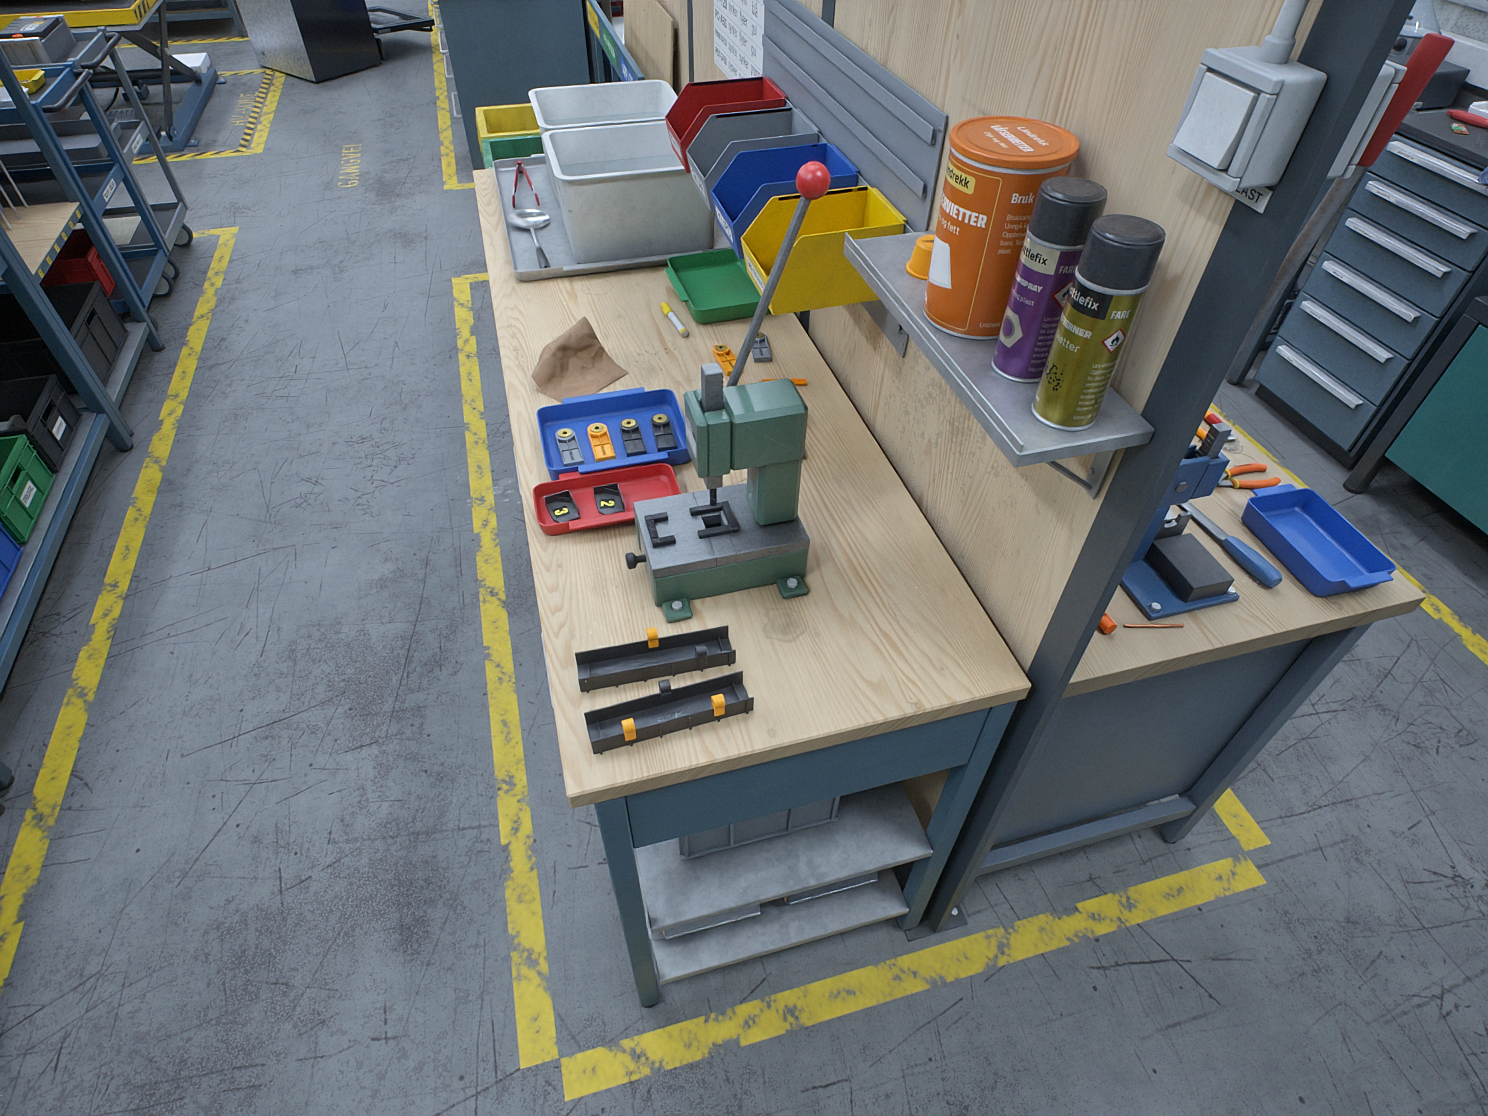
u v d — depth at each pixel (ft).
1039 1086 5.245
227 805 6.517
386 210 14.140
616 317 6.026
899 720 3.689
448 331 11.449
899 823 5.070
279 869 6.165
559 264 6.557
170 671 7.406
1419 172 8.060
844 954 5.788
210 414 10.066
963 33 3.490
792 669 3.841
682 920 4.654
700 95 5.800
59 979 5.621
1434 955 5.825
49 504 8.096
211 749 6.862
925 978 5.684
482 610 7.941
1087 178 2.926
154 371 10.694
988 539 4.089
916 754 4.014
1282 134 2.094
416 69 19.557
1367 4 1.909
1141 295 2.467
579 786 3.415
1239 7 2.230
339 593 8.074
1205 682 4.781
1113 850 6.337
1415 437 8.496
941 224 3.034
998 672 3.842
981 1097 5.201
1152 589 4.251
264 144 16.167
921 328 3.211
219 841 6.311
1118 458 3.044
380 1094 5.177
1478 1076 5.310
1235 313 2.421
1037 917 5.978
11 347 9.067
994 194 2.802
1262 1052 5.392
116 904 5.974
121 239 12.085
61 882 6.080
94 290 9.840
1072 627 3.523
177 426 9.893
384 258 12.924
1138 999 5.606
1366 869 6.254
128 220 12.525
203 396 10.323
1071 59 2.892
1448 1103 5.205
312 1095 5.170
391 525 8.747
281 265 12.729
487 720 7.086
